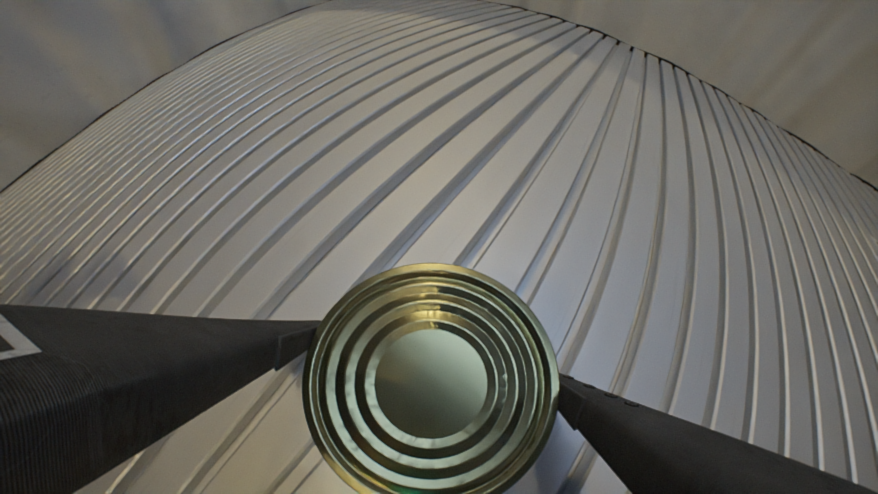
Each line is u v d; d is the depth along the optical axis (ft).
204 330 0.170
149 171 0.656
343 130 0.674
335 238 0.524
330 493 0.282
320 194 0.575
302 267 0.479
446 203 0.588
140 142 0.784
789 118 0.936
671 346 0.376
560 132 0.742
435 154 0.614
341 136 0.669
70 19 0.704
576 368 0.373
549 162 0.608
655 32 1.228
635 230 0.508
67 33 0.724
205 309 0.430
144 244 0.496
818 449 0.233
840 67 0.621
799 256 0.469
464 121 0.712
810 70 0.736
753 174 0.668
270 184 0.578
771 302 0.401
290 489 0.306
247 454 0.299
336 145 0.673
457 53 0.972
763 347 0.350
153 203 0.572
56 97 0.821
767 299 0.406
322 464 0.304
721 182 0.621
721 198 0.581
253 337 0.205
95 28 0.827
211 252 0.498
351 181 0.572
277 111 0.765
